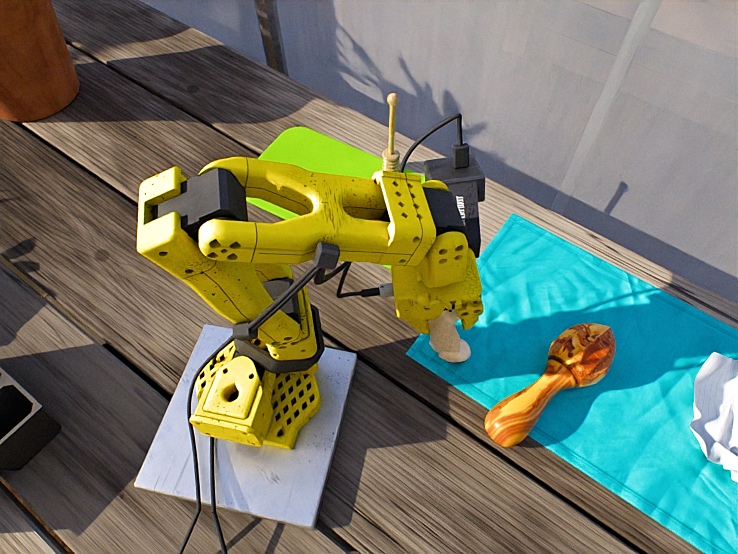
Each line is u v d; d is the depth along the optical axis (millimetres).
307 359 411
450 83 781
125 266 564
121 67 742
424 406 485
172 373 500
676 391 493
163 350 513
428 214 316
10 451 427
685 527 432
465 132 1823
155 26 794
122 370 501
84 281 554
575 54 1937
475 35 2119
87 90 715
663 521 434
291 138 667
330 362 489
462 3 678
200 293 305
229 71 739
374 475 452
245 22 2154
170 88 719
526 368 504
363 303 542
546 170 1729
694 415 476
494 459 460
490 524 432
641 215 1632
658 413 482
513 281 557
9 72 611
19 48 598
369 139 670
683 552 423
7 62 601
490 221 601
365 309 538
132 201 627
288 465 440
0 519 432
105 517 433
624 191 1683
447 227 324
